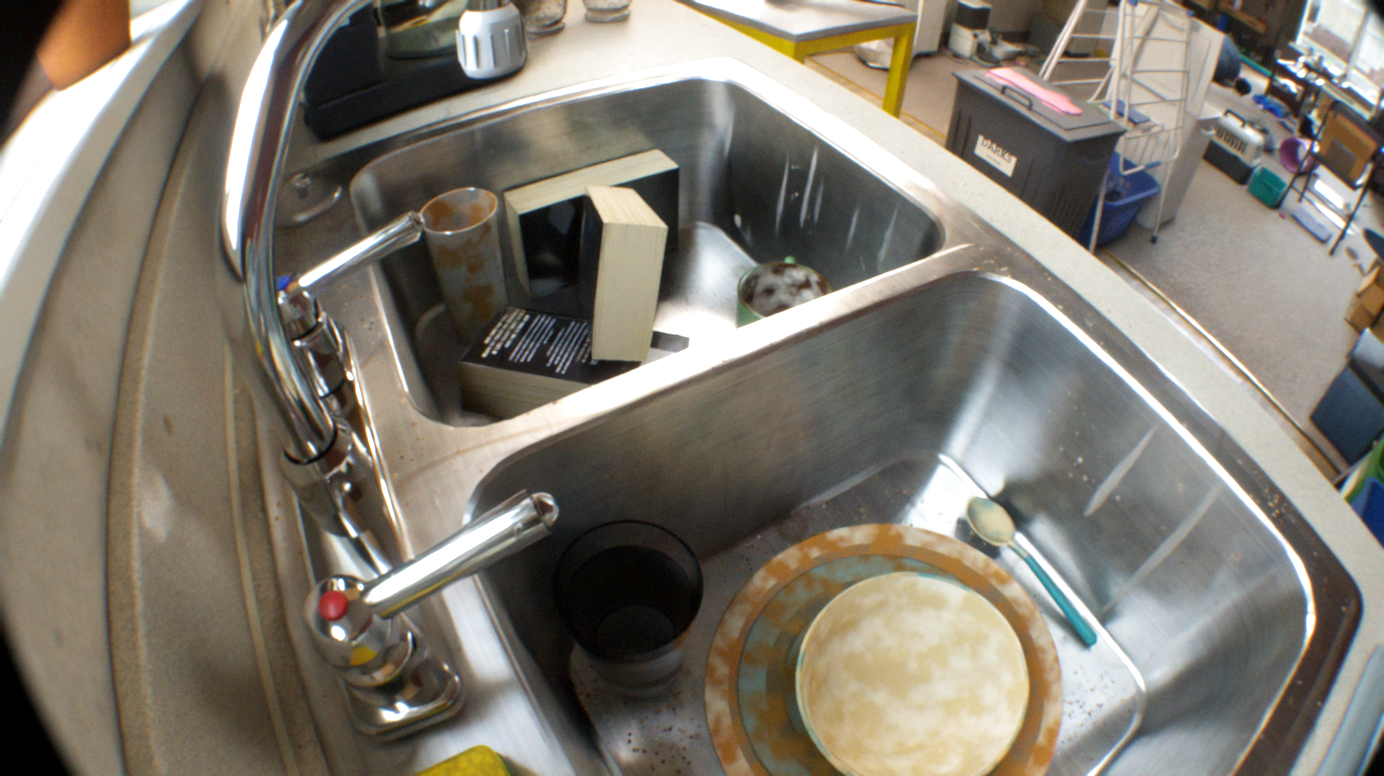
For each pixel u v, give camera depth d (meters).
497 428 0.336
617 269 0.491
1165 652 0.394
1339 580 0.272
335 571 0.254
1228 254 2.264
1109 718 0.398
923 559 0.476
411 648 0.218
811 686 0.387
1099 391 0.408
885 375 0.473
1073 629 0.452
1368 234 2.817
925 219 0.503
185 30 0.338
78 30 0.214
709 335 0.654
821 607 0.448
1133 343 0.405
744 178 0.702
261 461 0.308
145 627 0.149
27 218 0.123
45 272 0.130
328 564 0.256
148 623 0.152
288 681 0.233
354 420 0.312
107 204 0.235
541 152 0.626
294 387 0.233
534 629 0.384
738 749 0.377
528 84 0.643
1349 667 0.233
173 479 0.220
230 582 0.242
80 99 0.206
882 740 0.385
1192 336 1.855
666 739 0.397
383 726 0.212
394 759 0.217
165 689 0.144
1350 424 1.459
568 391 0.510
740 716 0.391
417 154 0.554
